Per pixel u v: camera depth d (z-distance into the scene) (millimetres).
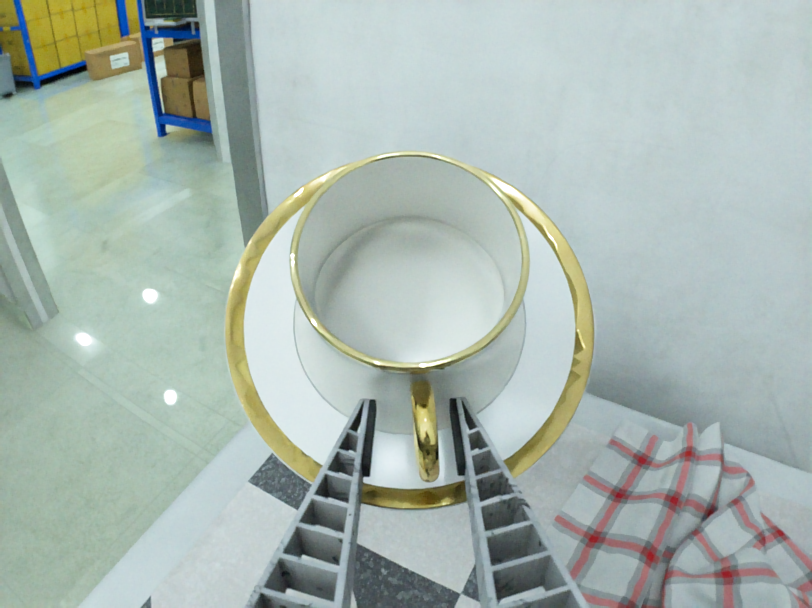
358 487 121
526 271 130
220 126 2723
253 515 333
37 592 951
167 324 1736
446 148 503
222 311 1805
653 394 544
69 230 2236
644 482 354
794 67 309
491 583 90
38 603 932
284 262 196
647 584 285
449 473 169
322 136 567
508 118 455
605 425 408
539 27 394
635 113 396
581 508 344
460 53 440
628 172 428
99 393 1463
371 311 186
